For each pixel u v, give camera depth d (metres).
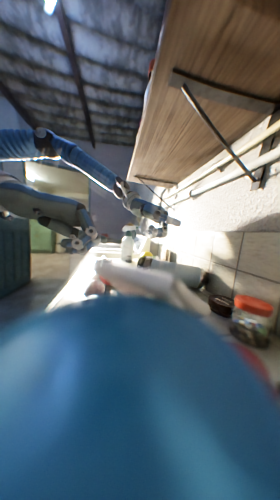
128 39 1.317
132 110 1.952
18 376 0.071
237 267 0.415
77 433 0.055
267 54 0.282
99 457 0.050
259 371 0.162
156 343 0.093
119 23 1.262
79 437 0.054
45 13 1.275
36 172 3.715
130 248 0.880
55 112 1.965
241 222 0.426
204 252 0.560
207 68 0.295
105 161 2.615
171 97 0.346
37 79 1.622
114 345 0.089
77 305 0.129
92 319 0.111
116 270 0.184
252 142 0.394
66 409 0.060
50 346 0.086
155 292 0.156
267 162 0.357
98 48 1.388
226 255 0.455
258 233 0.366
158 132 0.451
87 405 0.061
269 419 0.066
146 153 0.566
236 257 0.420
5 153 0.703
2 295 2.032
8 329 0.096
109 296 0.149
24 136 0.672
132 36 1.307
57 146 0.672
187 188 0.748
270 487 0.052
